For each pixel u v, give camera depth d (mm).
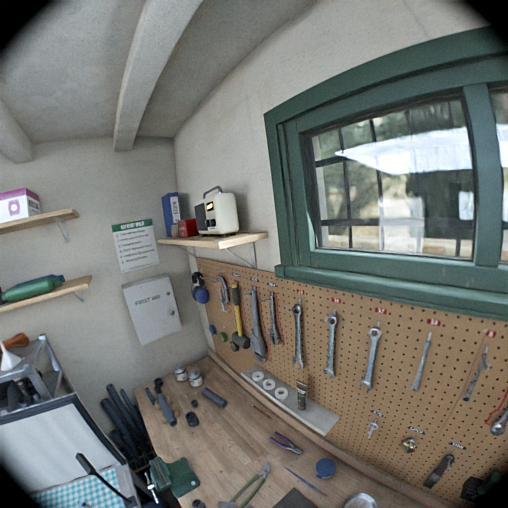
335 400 603
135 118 728
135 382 1187
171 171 1267
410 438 392
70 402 590
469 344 282
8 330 664
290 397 730
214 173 912
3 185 612
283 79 505
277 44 473
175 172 1286
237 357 1117
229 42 496
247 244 835
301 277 605
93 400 983
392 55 268
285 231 636
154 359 1281
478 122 215
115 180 1044
